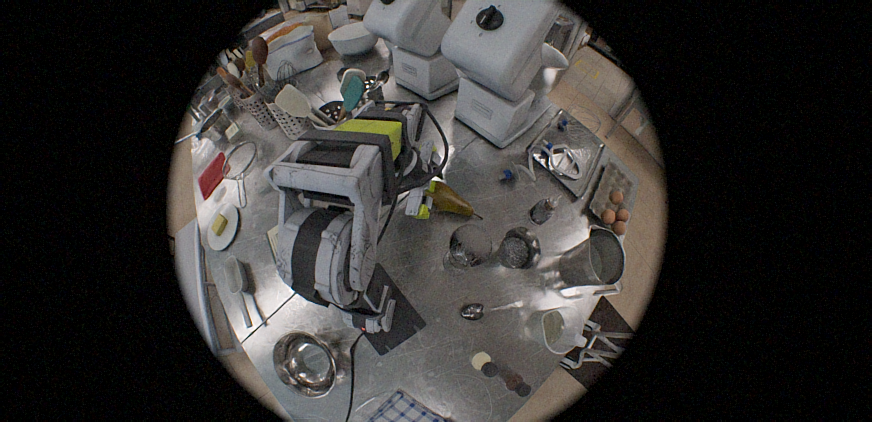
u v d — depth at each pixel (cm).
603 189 55.0
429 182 40.7
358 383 37.4
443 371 38.7
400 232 52.3
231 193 58.6
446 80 68.5
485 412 33.4
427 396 36.1
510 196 55.5
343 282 16.1
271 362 37.9
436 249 50.4
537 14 24.5
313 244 14.4
